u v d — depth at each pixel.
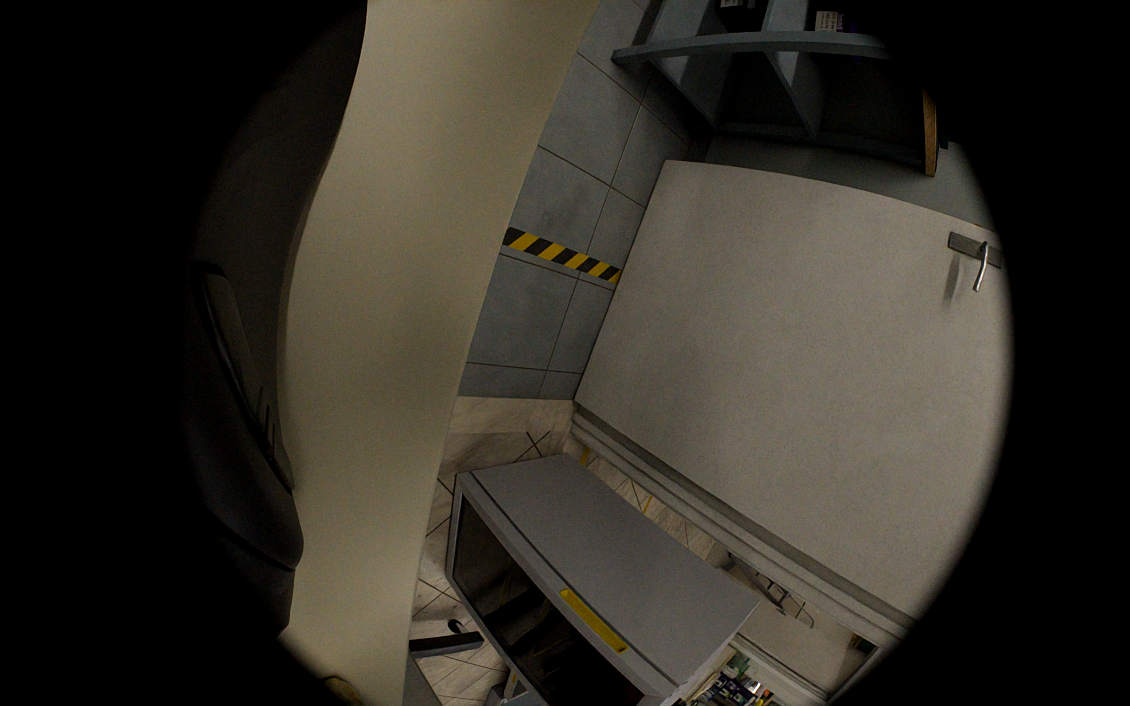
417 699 0.262
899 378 0.719
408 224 0.073
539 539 0.966
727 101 1.164
